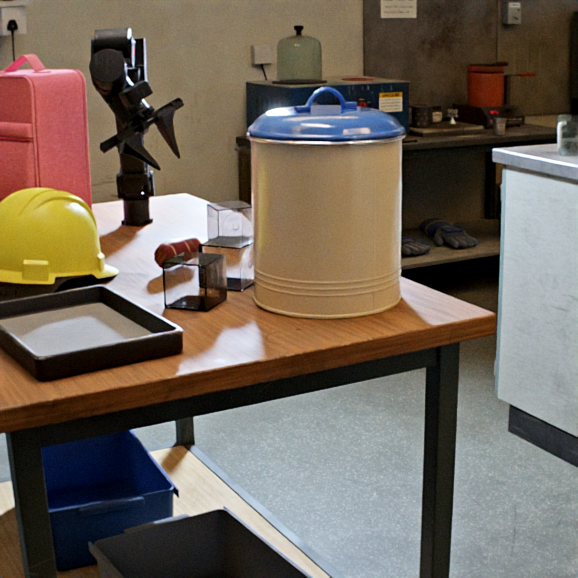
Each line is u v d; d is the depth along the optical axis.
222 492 2.483
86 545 2.121
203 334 1.540
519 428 3.244
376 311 1.628
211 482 2.536
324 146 1.532
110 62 1.729
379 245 1.604
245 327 1.570
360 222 1.574
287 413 3.483
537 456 3.110
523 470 3.019
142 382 1.350
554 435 3.096
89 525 2.110
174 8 4.438
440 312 1.631
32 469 1.342
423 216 5.355
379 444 3.227
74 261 1.745
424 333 1.557
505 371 3.262
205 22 4.524
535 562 2.505
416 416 3.440
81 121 2.213
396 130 1.585
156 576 2.033
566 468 3.021
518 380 3.210
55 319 1.595
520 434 3.243
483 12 5.227
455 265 5.371
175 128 4.579
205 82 4.595
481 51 5.278
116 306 1.635
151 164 1.801
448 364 1.647
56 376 1.356
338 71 4.911
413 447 3.200
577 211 2.865
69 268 1.738
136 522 2.156
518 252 3.122
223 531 2.093
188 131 4.613
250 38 4.649
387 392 3.656
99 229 2.264
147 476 2.359
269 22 4.675
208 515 2.074
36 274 1.697
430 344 1.568
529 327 3.127
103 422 1.385
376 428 3.349
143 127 1.791
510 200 3.118
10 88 2.128
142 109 1.786
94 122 4.389
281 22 4.704
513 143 4.726
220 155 4.718
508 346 3.231
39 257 1.703
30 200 1.733
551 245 2.984
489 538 2.633
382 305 1.637
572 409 3.002
